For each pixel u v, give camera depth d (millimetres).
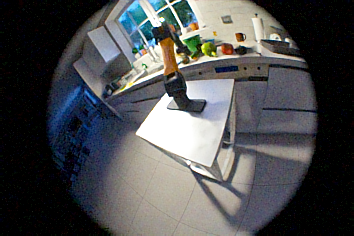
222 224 468
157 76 721
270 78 391
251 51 393
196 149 283
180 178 983
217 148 256
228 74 520
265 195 468
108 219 708
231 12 439
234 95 461
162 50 356
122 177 1285
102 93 1707
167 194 895
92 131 4228
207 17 578
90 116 6239
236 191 651
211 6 456
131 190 1065
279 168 543
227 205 594
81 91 4146
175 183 961
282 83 358
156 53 1135
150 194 952
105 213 805
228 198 639
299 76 238
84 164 2205
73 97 3250
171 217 679
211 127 310
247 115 714
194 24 722
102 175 1502
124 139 1977
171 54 347
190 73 624
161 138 372
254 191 559
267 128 711
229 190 690
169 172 1085
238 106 686
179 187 912
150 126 453
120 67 1550
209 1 412
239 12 401
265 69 371
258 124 732
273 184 488
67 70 1056
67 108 3240
